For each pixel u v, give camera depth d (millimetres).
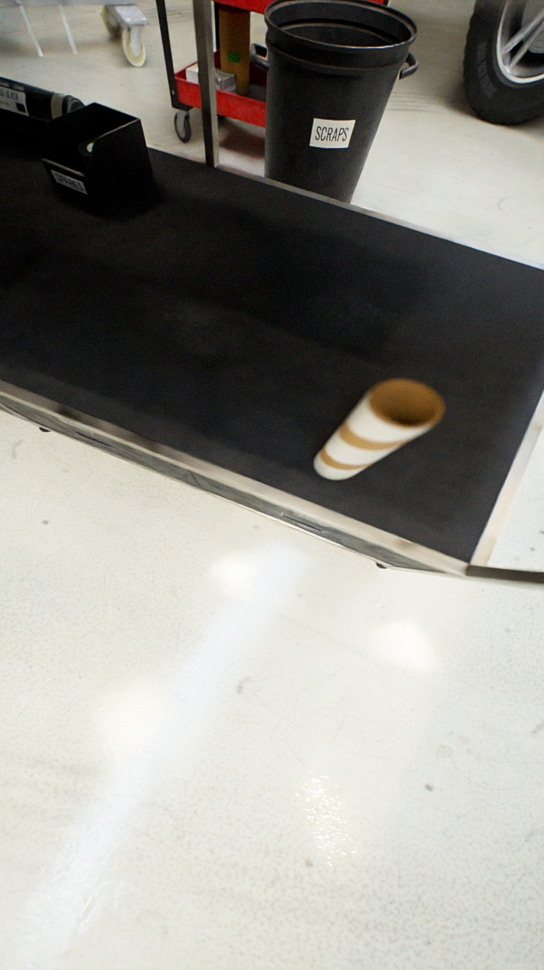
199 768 631
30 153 779
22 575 737
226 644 710
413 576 784
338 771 641
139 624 714
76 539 772
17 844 579
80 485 819
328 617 741
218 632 717
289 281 675
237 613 733
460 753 663
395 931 566
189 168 795
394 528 498
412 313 661
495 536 502
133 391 559
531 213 1333
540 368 628
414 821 620
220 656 701
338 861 594
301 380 588
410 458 543
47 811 596
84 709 654
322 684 693
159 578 751
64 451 849
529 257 1233
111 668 682
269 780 630
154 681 678
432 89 1664
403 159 1422
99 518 792
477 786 645
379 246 730
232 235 715
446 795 637
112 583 741
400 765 650
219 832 599
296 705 677
